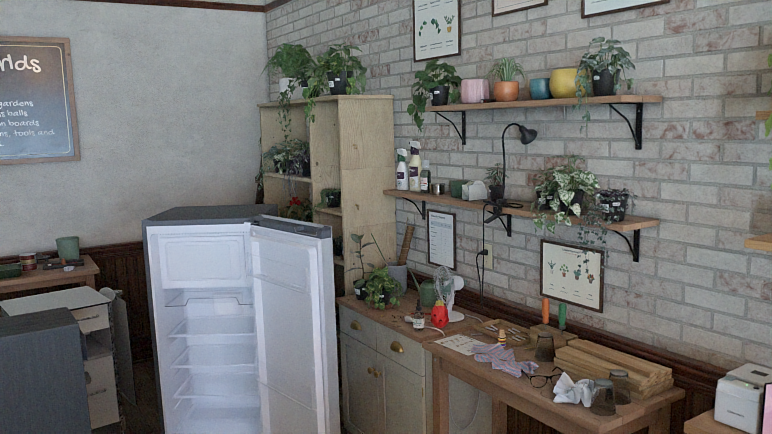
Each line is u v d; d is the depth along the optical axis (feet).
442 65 9.329
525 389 6.972
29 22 13.341
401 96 11.188
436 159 10.496
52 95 13.719
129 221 14.925
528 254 8.873
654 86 6.909
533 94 7.769
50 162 13.876
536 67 8.375
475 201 8.985
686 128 6.636
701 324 6.717
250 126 16.260
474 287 9.987
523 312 8.954
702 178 6.540
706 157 6.479
